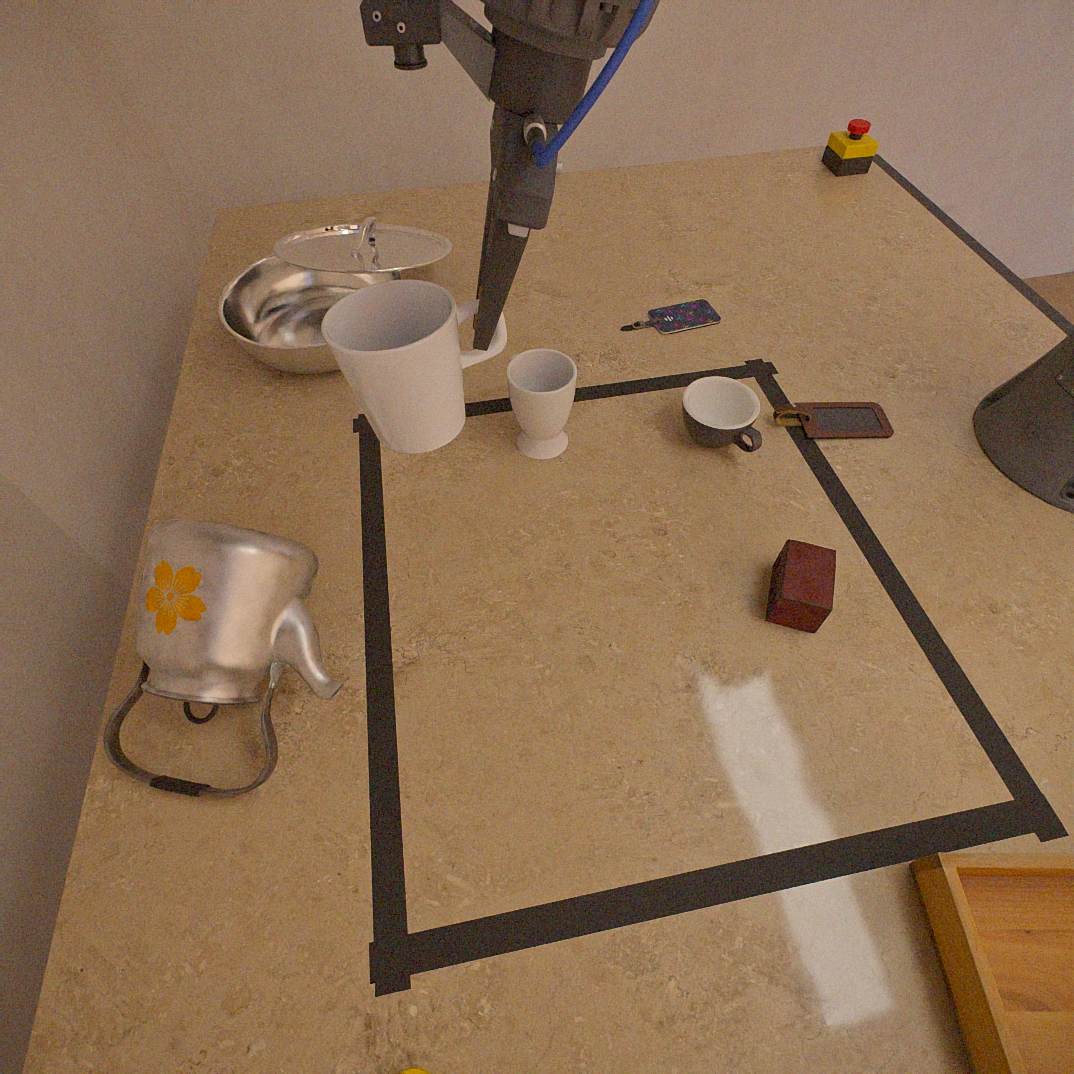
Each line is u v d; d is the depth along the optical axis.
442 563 0.693
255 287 0.938
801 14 1.488
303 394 0.860
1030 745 0.567
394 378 0.382
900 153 1.820
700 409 0.806
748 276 1.013
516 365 0.728
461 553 0.700
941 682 0.604
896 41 1.577
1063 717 0.582
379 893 0.505
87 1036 0.454
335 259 0.885
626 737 0.577
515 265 0.362
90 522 0.941
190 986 0.471
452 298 0.398
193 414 0.839
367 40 0.289
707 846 0.522
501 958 0.478
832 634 0.635
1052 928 0.476
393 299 0.428
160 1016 0.460
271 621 0.538
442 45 1.399
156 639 0.507
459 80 1.459
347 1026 0.456
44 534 0.835
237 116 1.430
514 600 0.664
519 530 0.718
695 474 0.765
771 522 0.720
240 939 0.488
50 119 1.018
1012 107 1.775
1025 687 0.600
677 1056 0.443
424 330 0.442
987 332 0.920
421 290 0.420
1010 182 1.970
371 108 1.469
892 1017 0.454
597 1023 0.455
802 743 0.571
